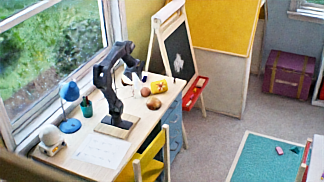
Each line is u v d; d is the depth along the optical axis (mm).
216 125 3204
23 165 636
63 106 2080
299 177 2081
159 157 2521
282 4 3400
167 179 2280
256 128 3145
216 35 2990
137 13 2848
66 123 2129
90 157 1910
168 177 2270
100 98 2366
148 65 2644
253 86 3713
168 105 2293
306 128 3112
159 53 2801
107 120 2137
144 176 2170
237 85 3077
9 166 658
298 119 3223
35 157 1932
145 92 2322
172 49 2649
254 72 3881
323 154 2153
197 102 3382
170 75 2627
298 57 3471
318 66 3570
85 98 2168
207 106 3354
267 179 2634
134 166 1817
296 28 3465
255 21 2882
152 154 1961
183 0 2715
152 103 2229
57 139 1907
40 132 1884
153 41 2530
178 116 2516
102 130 2075
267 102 3466
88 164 1867
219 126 3191
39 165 636
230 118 3281
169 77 2572
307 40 3478
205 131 3141
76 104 2321
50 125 1910
